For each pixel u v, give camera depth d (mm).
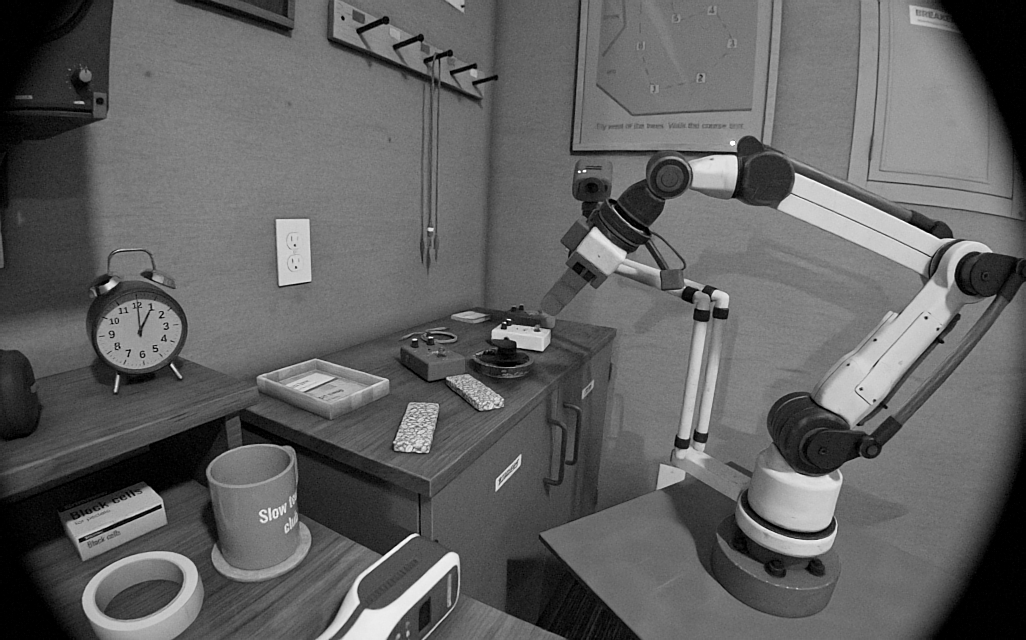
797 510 504
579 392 993
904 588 526
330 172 860
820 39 937
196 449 540
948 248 446
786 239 1052
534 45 1244
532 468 798
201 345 685
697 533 662
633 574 581
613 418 1334
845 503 1079
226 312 716
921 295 457
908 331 458
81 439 363
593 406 1123
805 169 511
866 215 476
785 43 973
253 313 760
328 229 877
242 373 756
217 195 673
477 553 647
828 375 515
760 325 1112
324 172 847
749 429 1165
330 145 849
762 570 524
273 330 800
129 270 576
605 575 579
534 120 1284
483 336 1072
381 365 849
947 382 934
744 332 1132
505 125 1326
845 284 1009
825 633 474
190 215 641
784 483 510
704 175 481
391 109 976
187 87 602
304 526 492
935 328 448
